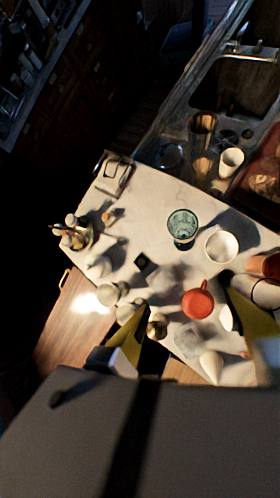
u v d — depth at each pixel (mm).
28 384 681
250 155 458
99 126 1388
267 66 453
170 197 442
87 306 537
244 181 461
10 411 579
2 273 1349
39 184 1670
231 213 377
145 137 590
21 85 914
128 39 1034
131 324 86
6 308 2104
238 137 475
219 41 493
